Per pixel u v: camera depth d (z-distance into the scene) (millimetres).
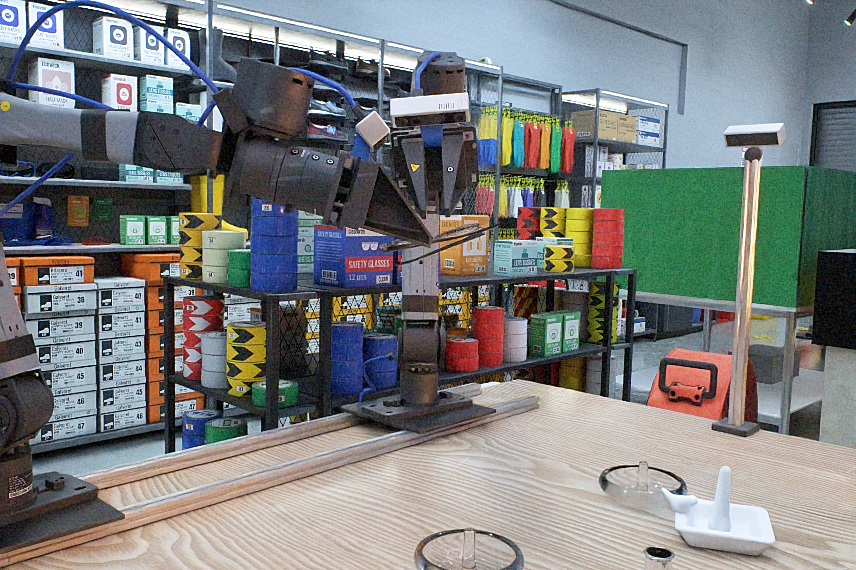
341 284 2106
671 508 958
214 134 745
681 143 8363
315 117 4834
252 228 1973
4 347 784
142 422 3879
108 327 3721
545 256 2852
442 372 2465
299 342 2503
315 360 2381
